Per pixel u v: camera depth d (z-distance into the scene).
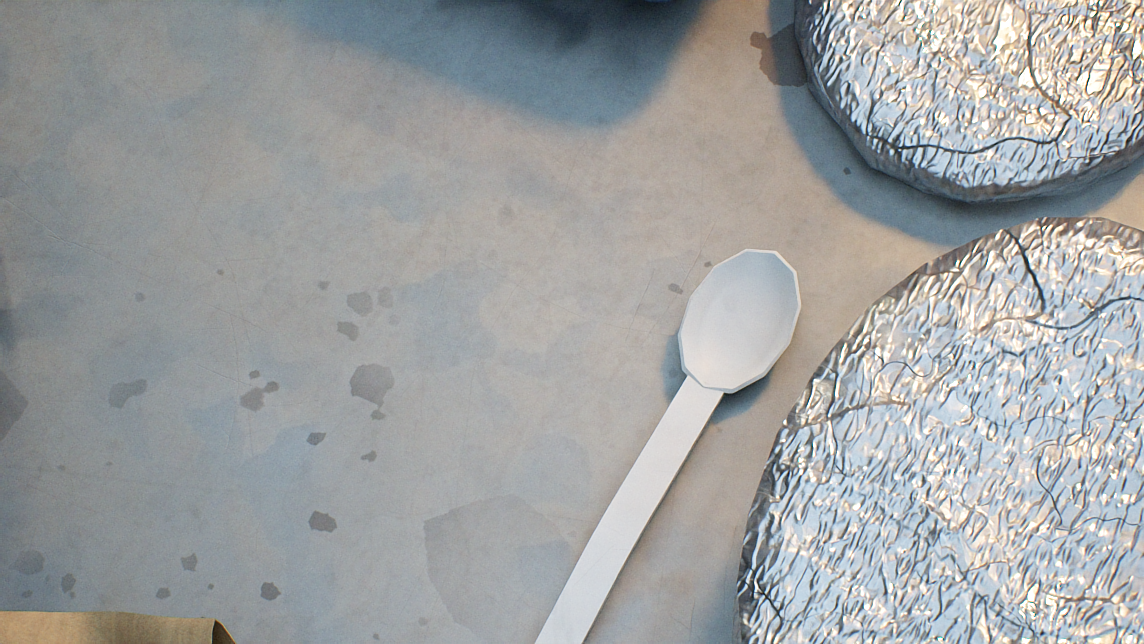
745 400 0.555
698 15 0.602
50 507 0.549
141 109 0.595
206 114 0.594
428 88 0.595
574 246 0.574
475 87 0.595
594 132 0.588
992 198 0.570
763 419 0.553
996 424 0.503
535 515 0.544
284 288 0.572
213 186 0.585
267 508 0.547
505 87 0.594
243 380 0.561
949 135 0.569
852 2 0.586
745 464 0.548
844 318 0.564
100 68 0.601
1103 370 0.508
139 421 0.558
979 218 0.574
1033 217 0.574
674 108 0.590
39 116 0.595
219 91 0.596
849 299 0.566
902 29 0.583
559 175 0.583
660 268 0.571
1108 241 0.521
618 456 0.550
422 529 0.544
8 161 0.590
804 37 0.587
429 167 0.585
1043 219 0.525
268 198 0.583
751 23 0.600
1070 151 0.567
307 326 0.567
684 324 0.556
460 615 0.534
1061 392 0.506
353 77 0.597
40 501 0.549
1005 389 0.507
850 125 0.576
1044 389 0.507
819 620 0.485
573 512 0.544
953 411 0.505
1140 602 0.485
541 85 0.594
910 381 0.508
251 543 0.543
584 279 0.570
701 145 0.585
